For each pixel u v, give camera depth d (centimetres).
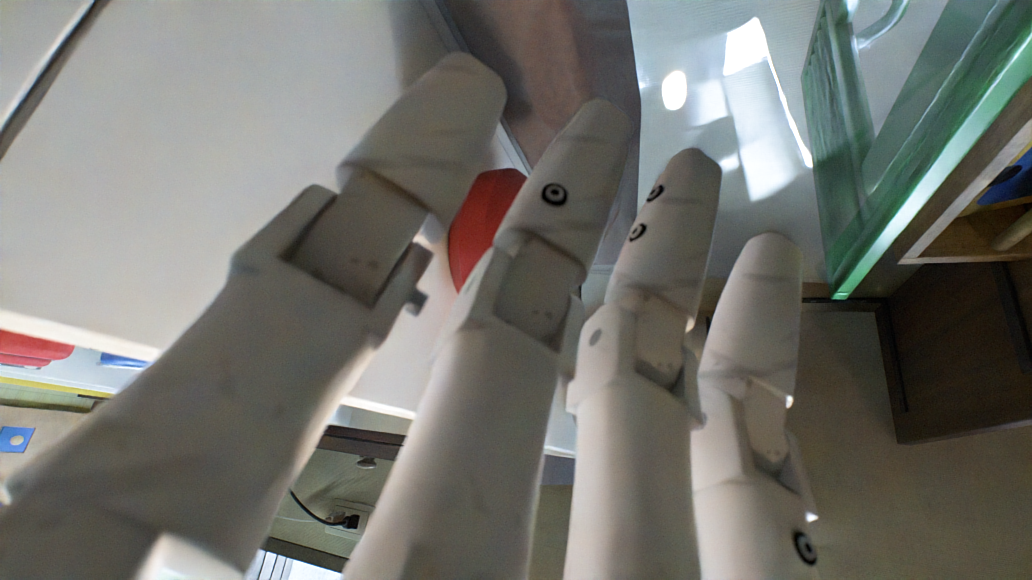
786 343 6.9
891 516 65.2
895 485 66.4
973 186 32.3
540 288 5.4
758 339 6.7
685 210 7.0
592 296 32.0
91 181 5.4
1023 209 40.9
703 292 78.0
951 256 41.5
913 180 14.1
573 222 5.8
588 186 6.1
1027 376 40.8
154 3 6.0
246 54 7.2
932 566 61.7
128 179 5.7
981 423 47.5
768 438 6.2
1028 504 60.8
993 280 45.3
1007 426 44.6
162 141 6.1
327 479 100.7
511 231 5.7
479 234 12.1
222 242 6.8
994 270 44.5
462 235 12.3
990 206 40.4
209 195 6.7
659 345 6.1
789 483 6.0
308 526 97.7
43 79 5.0
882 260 60.0
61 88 5.1
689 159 7.6
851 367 74.1
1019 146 28.4
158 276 6.0
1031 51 9.6
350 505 95.4
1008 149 28.7
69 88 5.2
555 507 81.6
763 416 6.4
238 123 7.1
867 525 65.7
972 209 40.7
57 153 5.1
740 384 6.6
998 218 41.3
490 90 5.6
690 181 7.3
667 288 6.4
